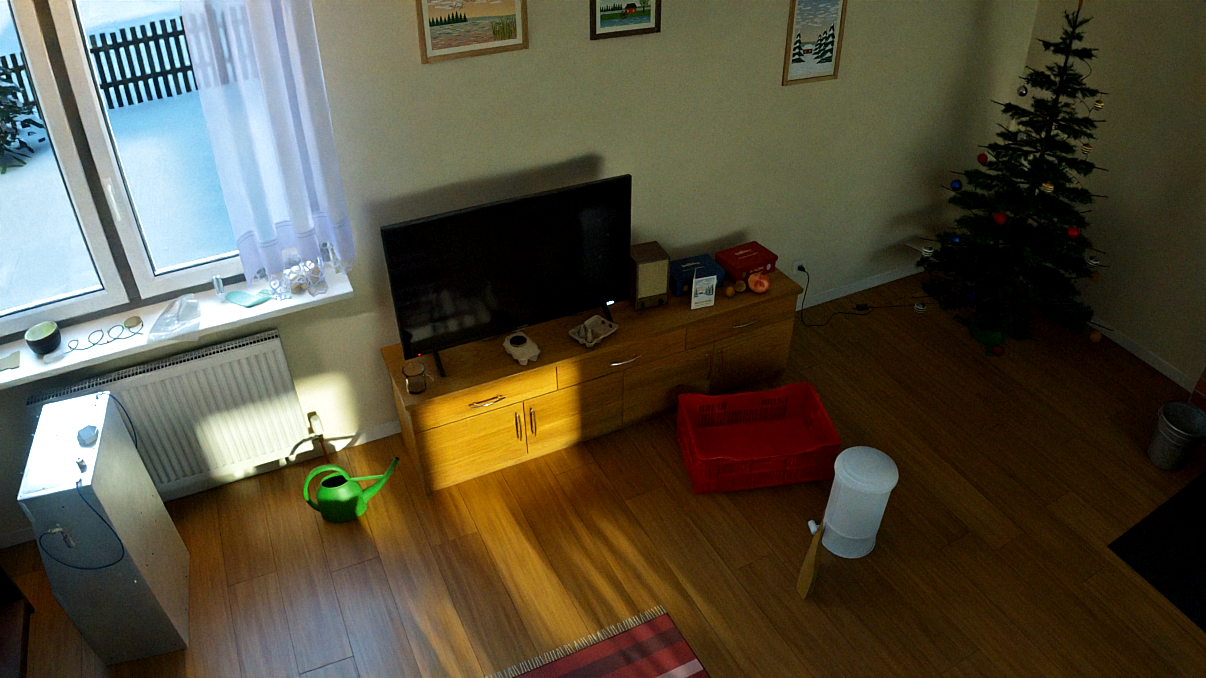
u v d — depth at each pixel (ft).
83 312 8.489
